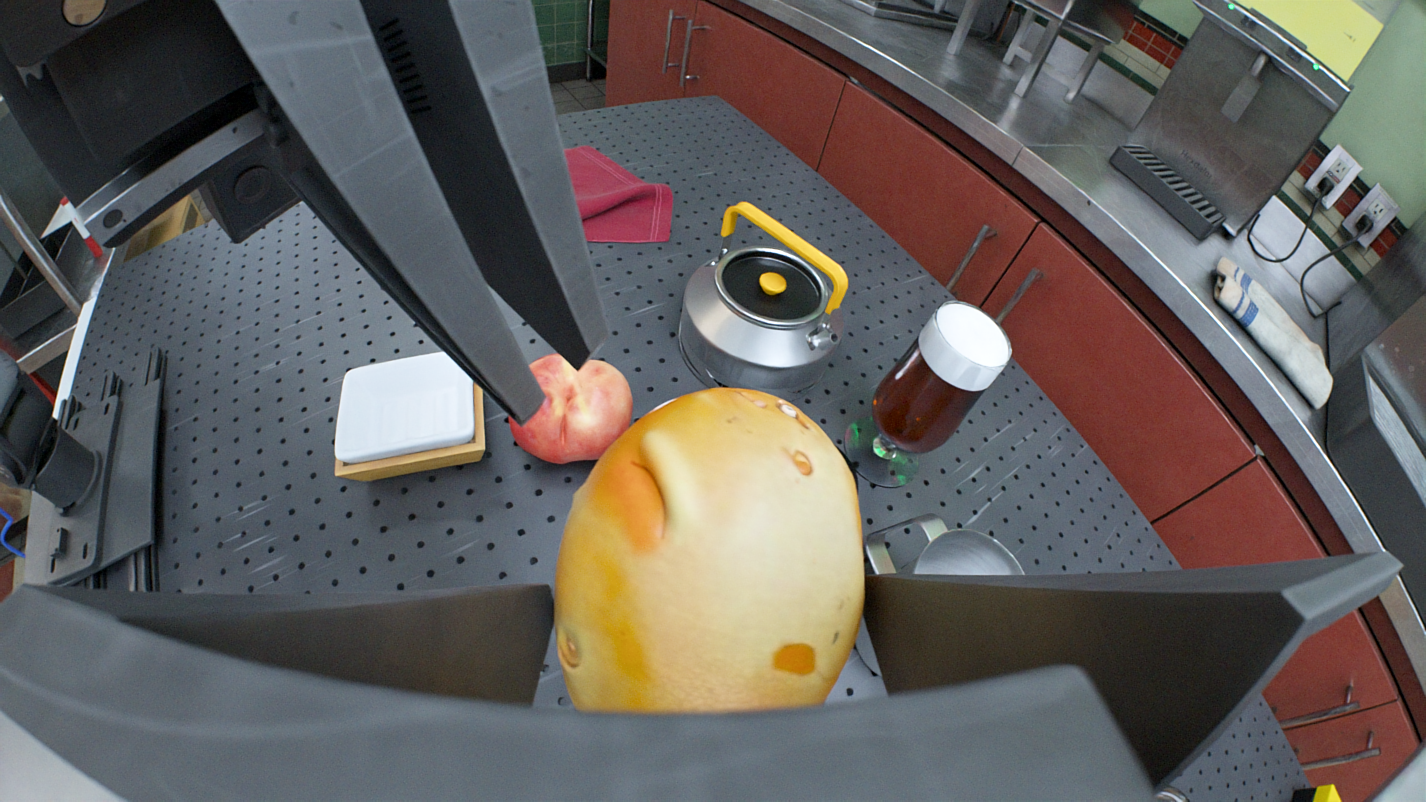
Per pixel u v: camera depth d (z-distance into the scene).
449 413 0.386
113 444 0.286
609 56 1.419
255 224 0.113
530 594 0.097
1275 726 0.349
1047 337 0.659
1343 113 0.481
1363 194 0.508
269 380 0.390
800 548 0.087
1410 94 0.342
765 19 0.867
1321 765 0.345
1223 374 0.465
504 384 0.081
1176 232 0.554
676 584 0.084
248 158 0.094
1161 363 0.521
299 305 0.444
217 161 0.068
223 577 0.289
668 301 0.526
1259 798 0.301
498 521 0.369
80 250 0.492
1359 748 0.316
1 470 0.160
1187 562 0.553
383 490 0.362
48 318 0.430
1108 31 0.651
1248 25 0.388
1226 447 0.471
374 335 0.440
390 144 0.053
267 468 0.346
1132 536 0.464
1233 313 0.441
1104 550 0.447
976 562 0.325
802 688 0.088
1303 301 0.627
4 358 0.151
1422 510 0.253
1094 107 0.902
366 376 0.366
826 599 0.088
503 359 0.079
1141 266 0.495
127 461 0.286
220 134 0.060
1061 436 0.524
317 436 0.373
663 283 0.540
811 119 0.874
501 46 0.060
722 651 0.082
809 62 0.811
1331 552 0.374
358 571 0.323
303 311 0.440
